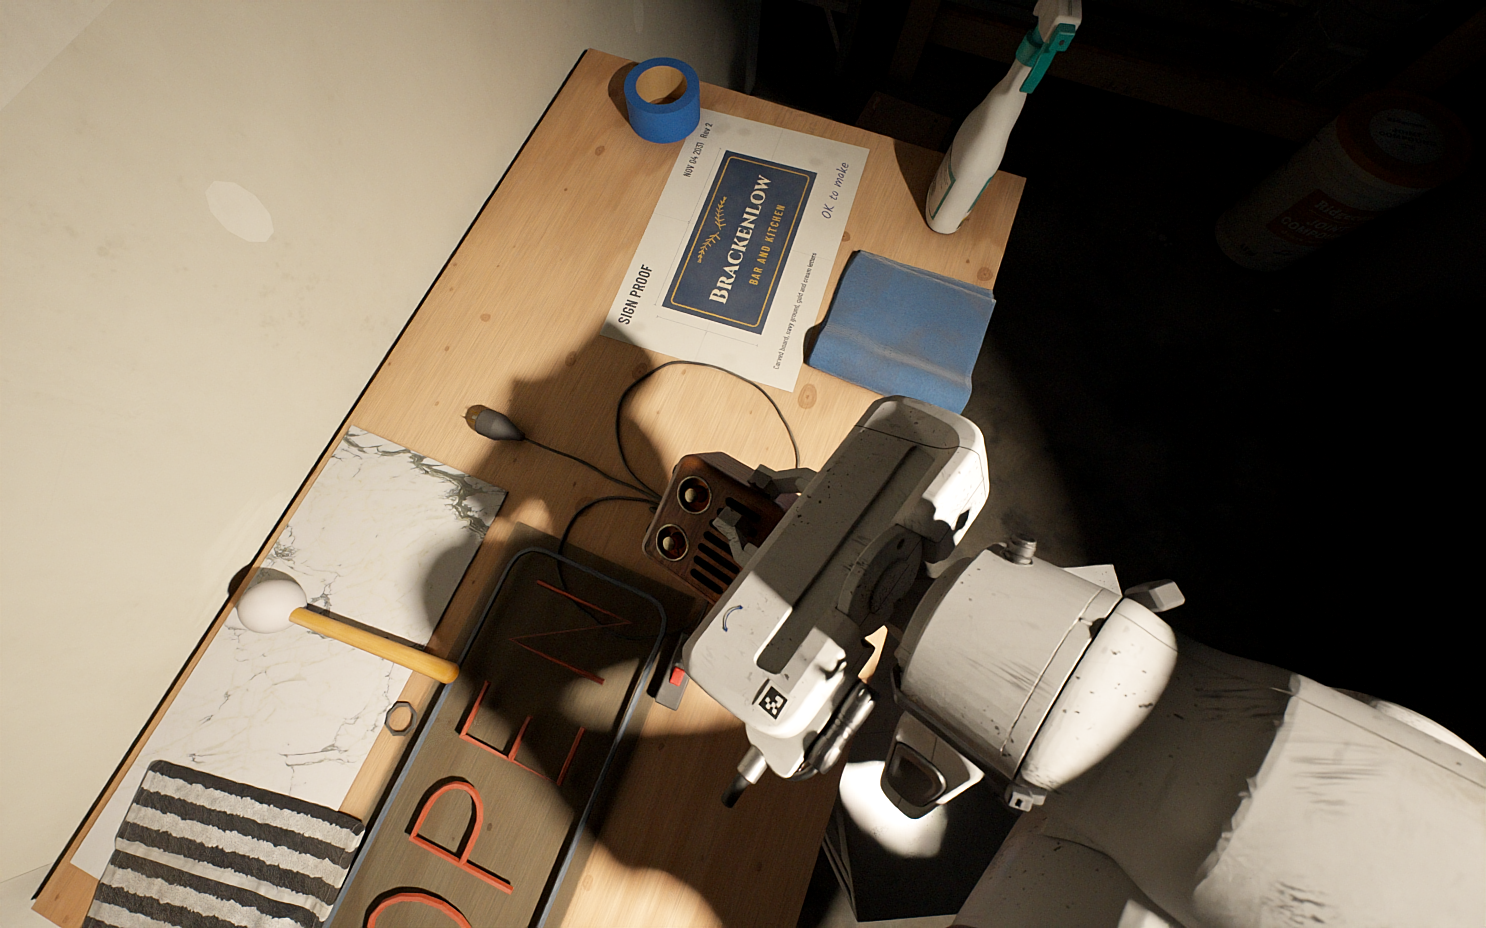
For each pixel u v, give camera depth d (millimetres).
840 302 684
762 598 260
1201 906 138
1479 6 1440
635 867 516
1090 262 1581
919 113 1750
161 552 523
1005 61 1650
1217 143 1700
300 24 465
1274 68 1475
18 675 450
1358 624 1275
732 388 660
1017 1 1589
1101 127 1727
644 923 503
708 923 502
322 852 513
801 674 229
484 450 642
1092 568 689
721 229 728
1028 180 1671
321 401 633
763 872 513
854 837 607
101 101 369
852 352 638
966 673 181
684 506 341
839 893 1140
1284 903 125
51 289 380
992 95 573
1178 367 1478
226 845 517
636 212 739
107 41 361
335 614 587
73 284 390
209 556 573
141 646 540
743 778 230
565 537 610
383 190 604
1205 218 1619
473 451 642
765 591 261
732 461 368
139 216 411
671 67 752
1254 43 1491
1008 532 1355
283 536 613
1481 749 1028
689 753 544
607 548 605
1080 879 179
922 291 682
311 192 529
